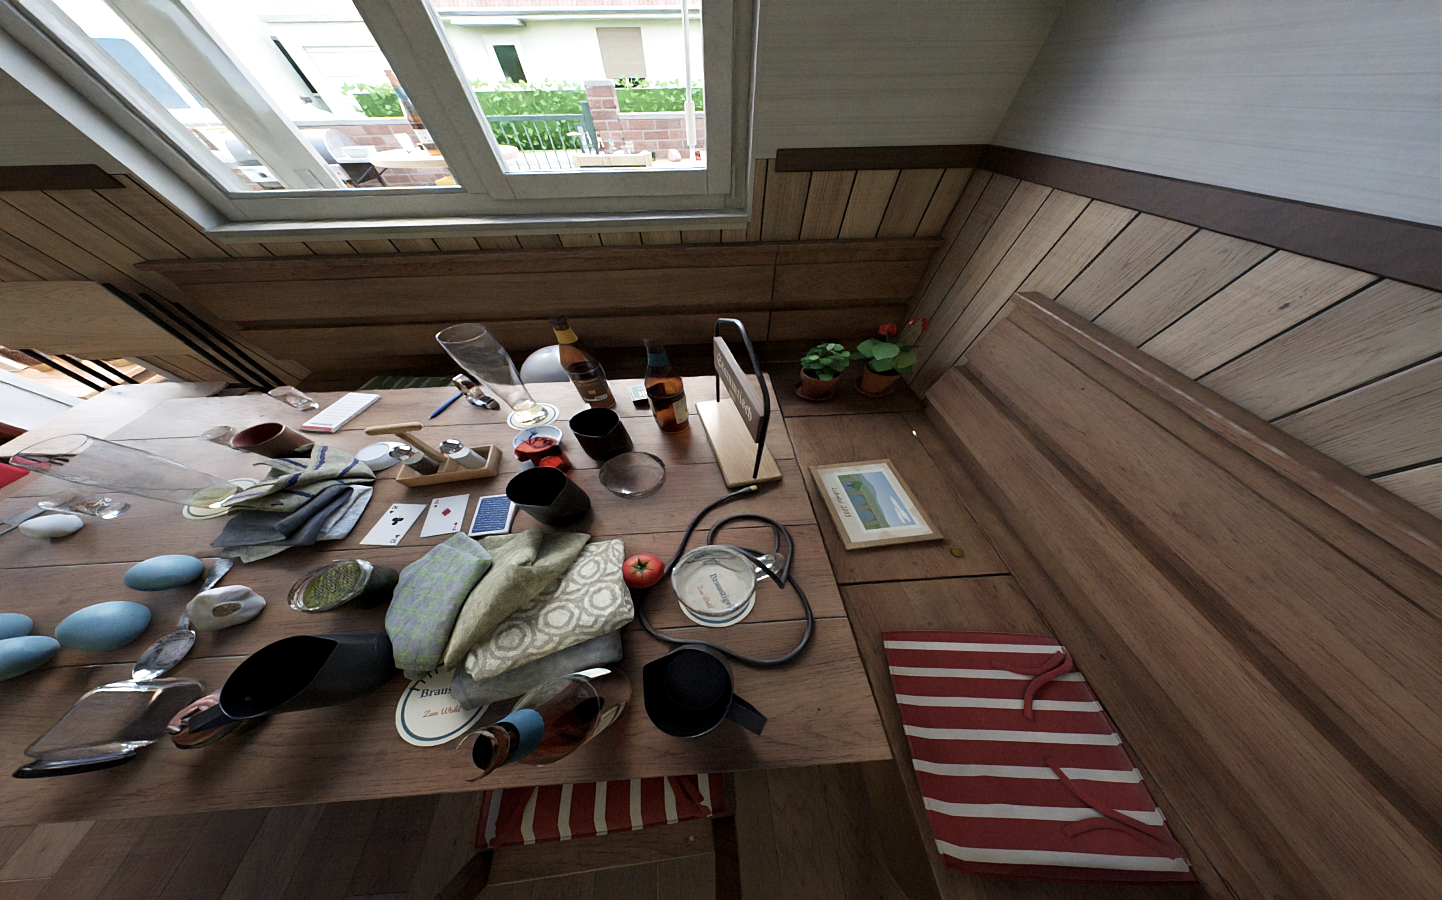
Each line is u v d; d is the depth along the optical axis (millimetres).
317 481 558
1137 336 578
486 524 547
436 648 401
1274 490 438
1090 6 602
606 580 431
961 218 926
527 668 392
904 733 567
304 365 1290
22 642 408
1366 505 362
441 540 538
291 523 504
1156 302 550
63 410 1639
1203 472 493
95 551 532
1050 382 693
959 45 680
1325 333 405
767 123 768
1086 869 448
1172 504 523
